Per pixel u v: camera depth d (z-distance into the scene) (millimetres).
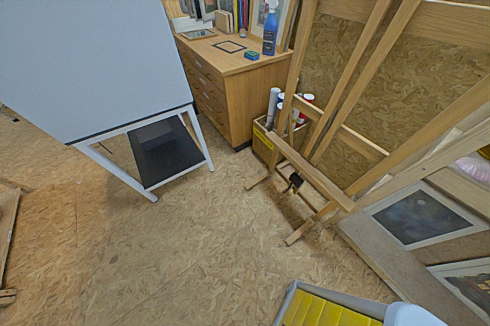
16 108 516
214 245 1112
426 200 830
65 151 1617
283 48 1068
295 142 1422
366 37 440
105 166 841
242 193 1360
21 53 452
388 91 796
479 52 541
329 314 452
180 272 1015
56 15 444
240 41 1229
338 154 1236
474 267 766
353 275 1019
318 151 802
